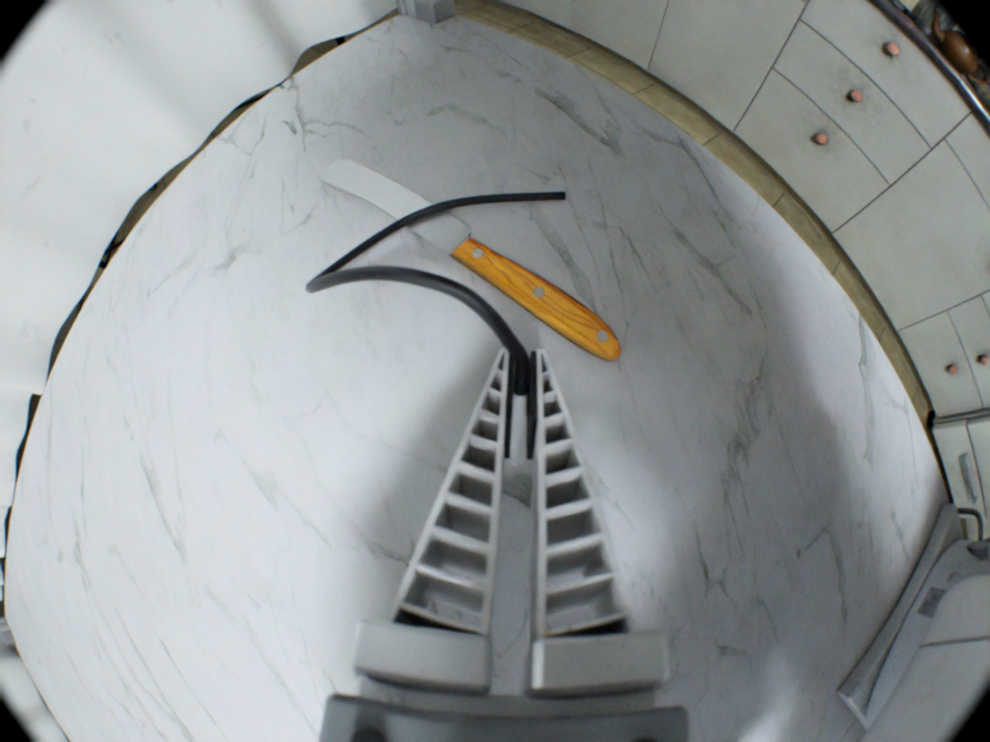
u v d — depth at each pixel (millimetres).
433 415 187
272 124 235
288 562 176
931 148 354
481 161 213
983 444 492
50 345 214
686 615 162
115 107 139
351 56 248
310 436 188
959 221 380
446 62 237
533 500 107
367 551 176
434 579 77
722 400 182
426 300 198
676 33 807
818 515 166
